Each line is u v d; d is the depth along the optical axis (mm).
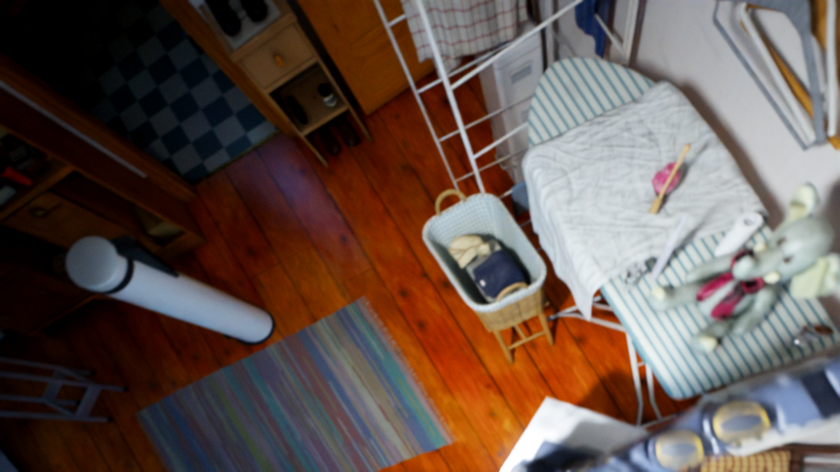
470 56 1436
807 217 369
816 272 409
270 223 1651
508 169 1379
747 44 543
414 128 1497
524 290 823
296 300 1652
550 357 1457
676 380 576
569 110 579
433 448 1574
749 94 583
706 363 566
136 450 1885
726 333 531
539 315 1124
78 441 1955
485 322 1051
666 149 554
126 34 1726
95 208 1431
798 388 198
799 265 395
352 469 1651
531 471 392
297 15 1238
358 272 1586
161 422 1835
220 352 1748
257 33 1102
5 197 1294
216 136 1672
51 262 1617
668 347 575
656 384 1388
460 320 1516
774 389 205
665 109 547
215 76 1652
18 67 1159
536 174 591
